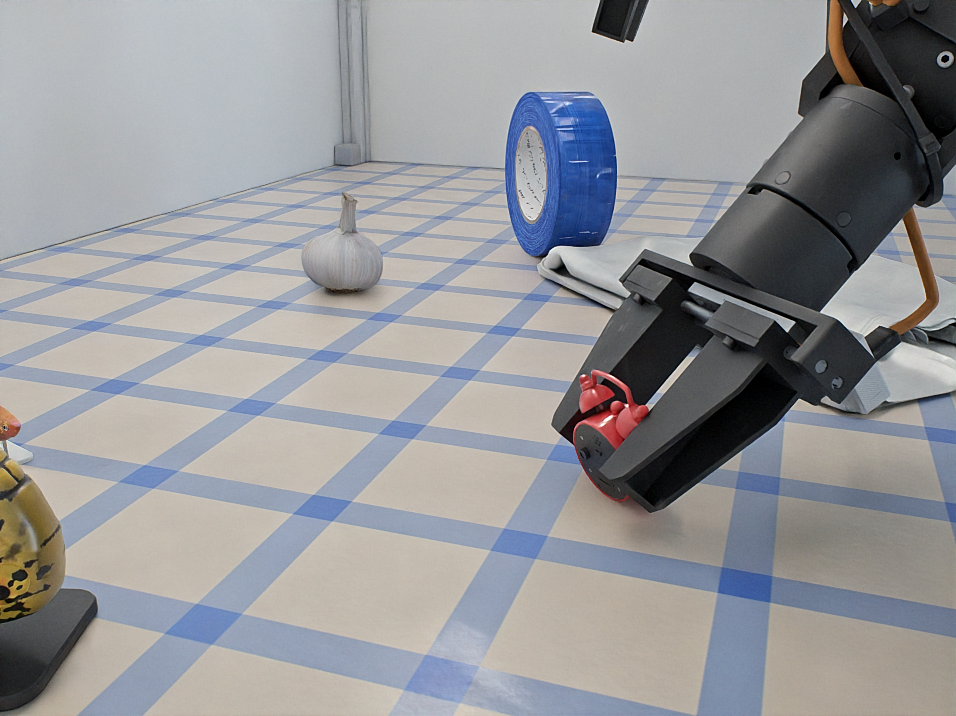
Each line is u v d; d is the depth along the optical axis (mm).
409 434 472
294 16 1193
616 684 295
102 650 309
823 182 374
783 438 473
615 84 1242
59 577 297
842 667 305
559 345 604
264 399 513
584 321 654
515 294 716
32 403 504
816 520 395
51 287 718
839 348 332
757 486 423
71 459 441
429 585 346
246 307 675
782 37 1162
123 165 924
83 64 858
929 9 371
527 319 656
